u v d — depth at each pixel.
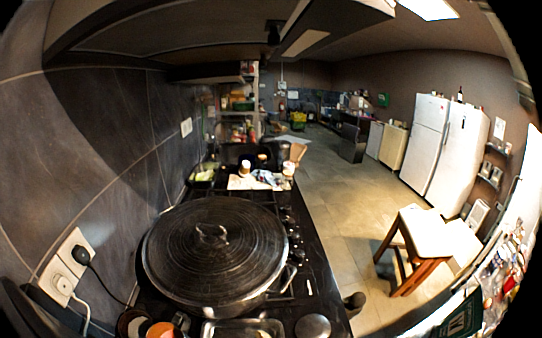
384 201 2.202
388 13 0.111
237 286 0.320
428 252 0.679
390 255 1.356
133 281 0.395
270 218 0.520
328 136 5.380
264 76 6.750
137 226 0.480
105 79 0.306
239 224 0.491
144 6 0.114
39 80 0.111
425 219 0.915
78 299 0.160
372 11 0.121
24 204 0.106
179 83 0.810
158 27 0.197
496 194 0.770
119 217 0.395
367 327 0.779
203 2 0.147
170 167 0.767
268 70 6.633
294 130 5.794
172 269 0.343
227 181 1.042
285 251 0.406
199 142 1.248
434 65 1.778
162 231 0.453
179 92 0.825
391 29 1.769
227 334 0.319
